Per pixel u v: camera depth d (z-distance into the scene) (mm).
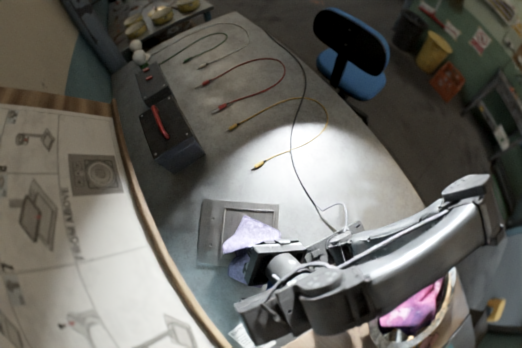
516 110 716
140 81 604
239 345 396
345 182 554
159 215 534
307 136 609
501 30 543
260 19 2104
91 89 545
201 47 784
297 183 558
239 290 459
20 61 155
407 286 134
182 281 178
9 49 105
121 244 163
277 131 617
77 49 482
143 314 128
